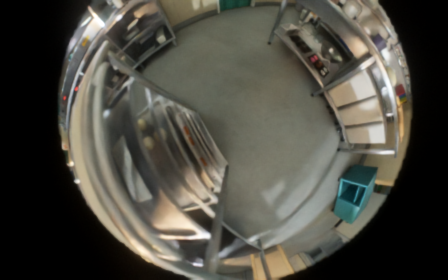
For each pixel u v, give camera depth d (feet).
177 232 0.359
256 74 3.453
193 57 3.622
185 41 3.890
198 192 1.015
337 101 2.473
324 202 2.087
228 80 3.372
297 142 2.889
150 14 2.349
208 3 3.603
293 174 2.611
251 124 3.028
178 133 1.499
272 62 3.614
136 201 0.409
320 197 2.215
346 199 1.322
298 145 2.863
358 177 1.380
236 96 3.236
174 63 3.561
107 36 0.965
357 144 2.727
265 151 2.829
